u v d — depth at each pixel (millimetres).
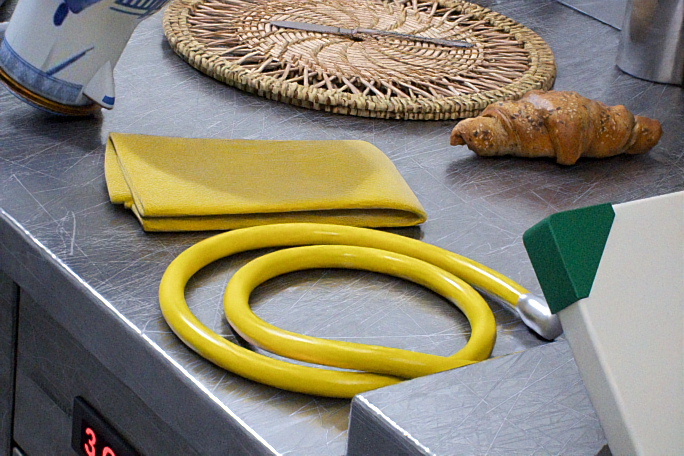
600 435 828
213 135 1242
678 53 1452
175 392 935
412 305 1032
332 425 896
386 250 1083
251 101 1314
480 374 869
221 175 1134
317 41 1425
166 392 944
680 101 1429
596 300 815
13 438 1162
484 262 1099
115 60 1227
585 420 839
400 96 1350
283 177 1143
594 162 1280
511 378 869
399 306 1029
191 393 921
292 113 1300
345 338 984
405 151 1257
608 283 823
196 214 1081
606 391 804
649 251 844
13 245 1075
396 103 1305
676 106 1416
